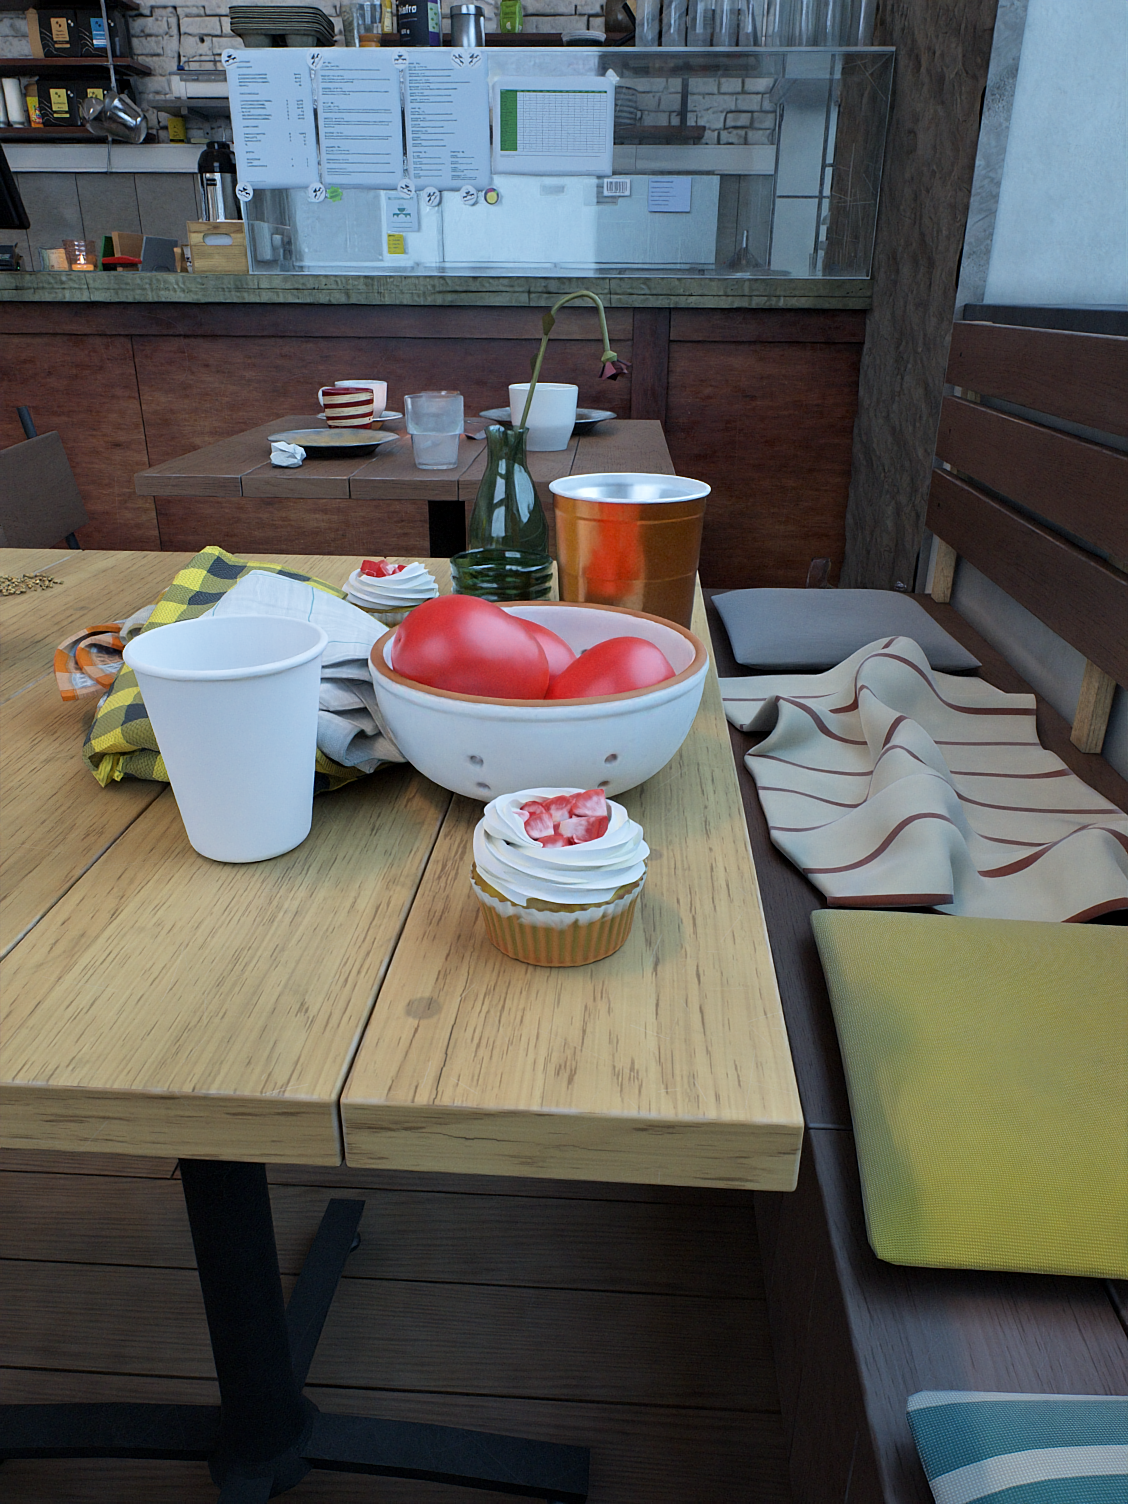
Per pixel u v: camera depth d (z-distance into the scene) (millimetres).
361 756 496
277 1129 329
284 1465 901
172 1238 1197
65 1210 1232
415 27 2607
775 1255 1016
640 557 572
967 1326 616
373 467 1444
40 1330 1090
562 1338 1087
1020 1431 514
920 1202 647
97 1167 1293
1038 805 1226
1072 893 981
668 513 565
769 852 1132
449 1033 351
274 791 438
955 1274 648
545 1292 1136
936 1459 516
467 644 457
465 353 2892
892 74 2585
